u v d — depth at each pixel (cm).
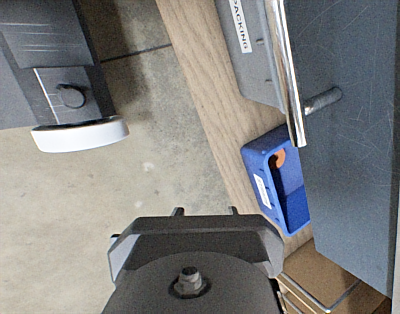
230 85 75.2
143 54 76.7
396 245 18.5
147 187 90.1
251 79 68.1
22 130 66.7
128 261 14.1
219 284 10.1
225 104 76.2
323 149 21.2
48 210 75.4
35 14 49.0
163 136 87.8
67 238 80.6
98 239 86.1
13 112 52.9
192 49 66.0
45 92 51.6
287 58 13.6
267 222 20.1
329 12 14.9
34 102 52.8
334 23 15.0
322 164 22.3
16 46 48.8
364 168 18.8
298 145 16.4
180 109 88.2
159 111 84.4
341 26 14.8
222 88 74.1
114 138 63.5
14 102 52.5
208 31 66.8
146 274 10.8
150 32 76.0
